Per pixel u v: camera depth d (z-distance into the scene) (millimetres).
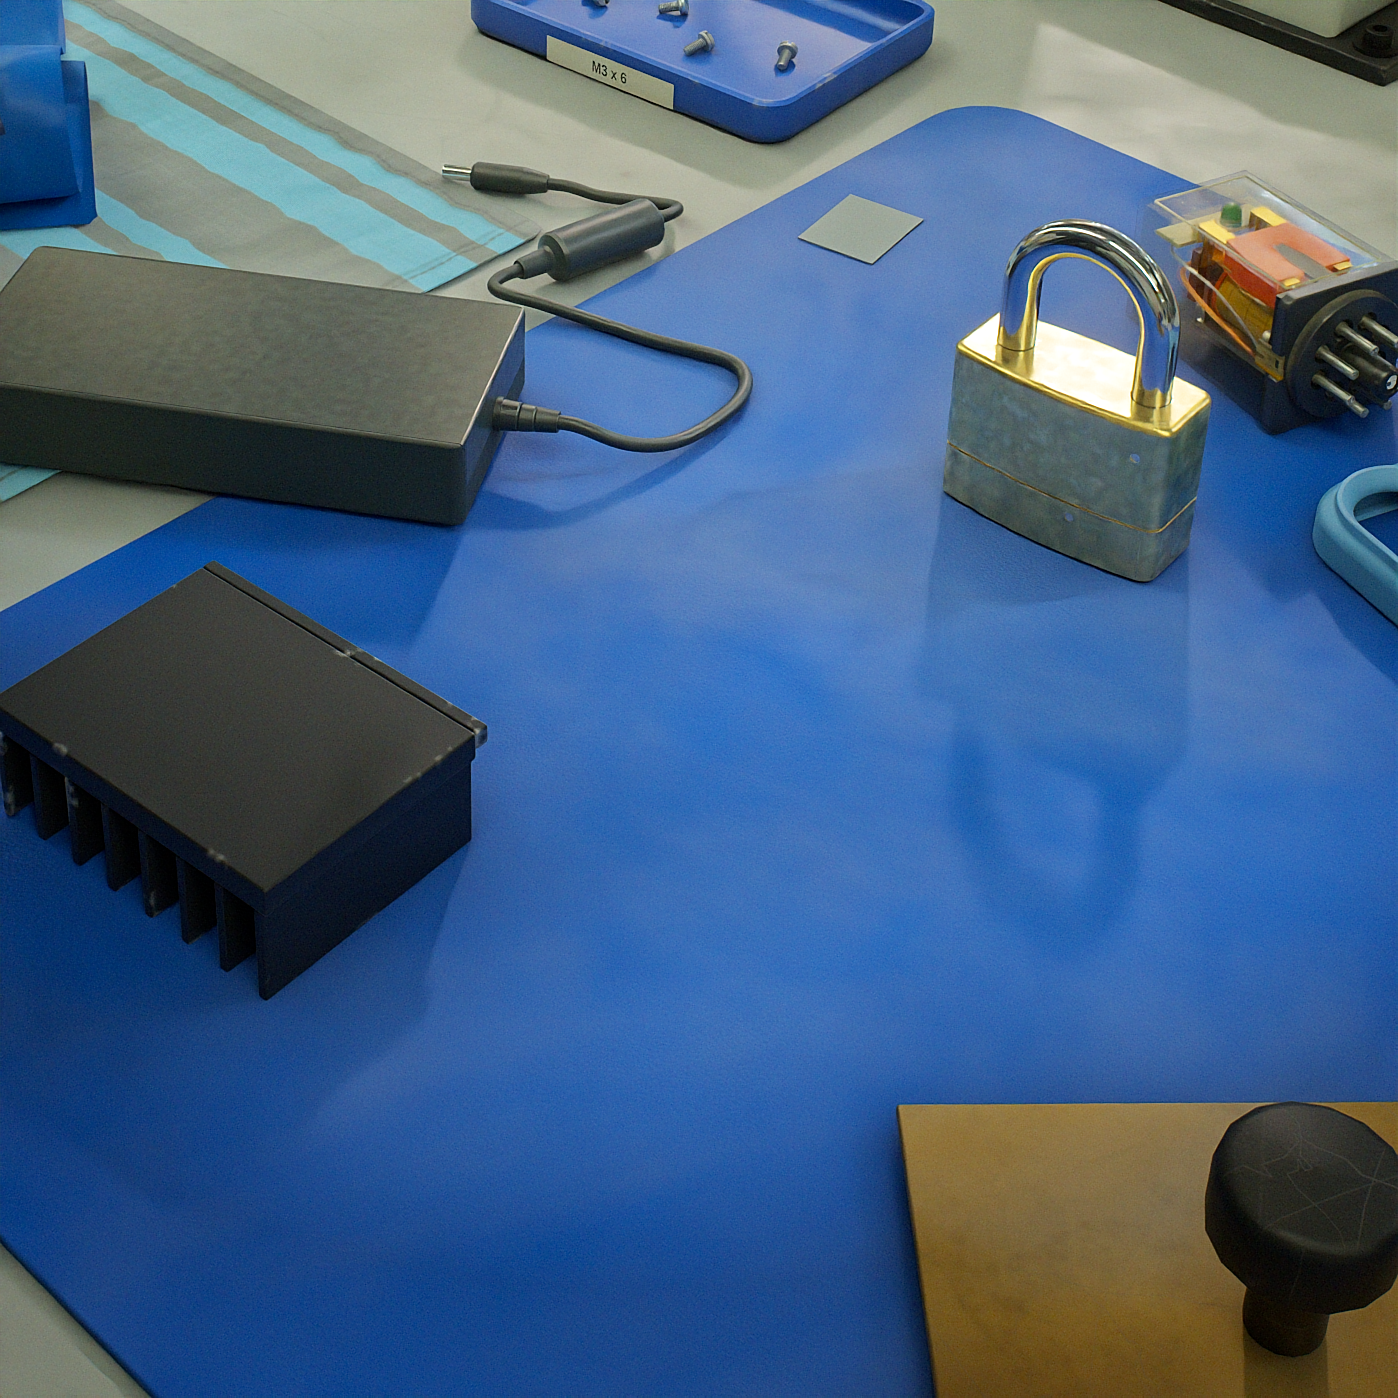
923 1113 425
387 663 524
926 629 537
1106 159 705
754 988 454
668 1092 434
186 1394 385
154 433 563
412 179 688
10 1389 387
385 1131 426
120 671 481
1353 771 504
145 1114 428
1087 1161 418
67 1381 388
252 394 564
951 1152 419
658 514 568
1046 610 543
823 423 598
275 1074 435
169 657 485
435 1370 389
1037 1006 452
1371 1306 396
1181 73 753
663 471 581
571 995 452
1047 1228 407
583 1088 435
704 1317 398
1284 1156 380
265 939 442
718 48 751
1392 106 739
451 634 532
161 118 713
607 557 554
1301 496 579
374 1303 399
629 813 490
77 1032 442
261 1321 396
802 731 510
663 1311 399
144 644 488
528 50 752
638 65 726
